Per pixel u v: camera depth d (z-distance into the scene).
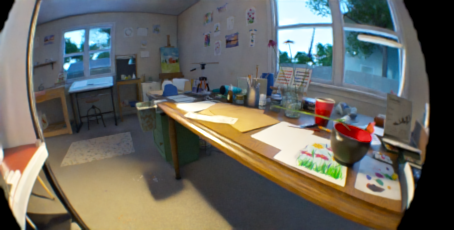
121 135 2.134
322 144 0.379
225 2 2.014
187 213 0.916
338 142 0.261
